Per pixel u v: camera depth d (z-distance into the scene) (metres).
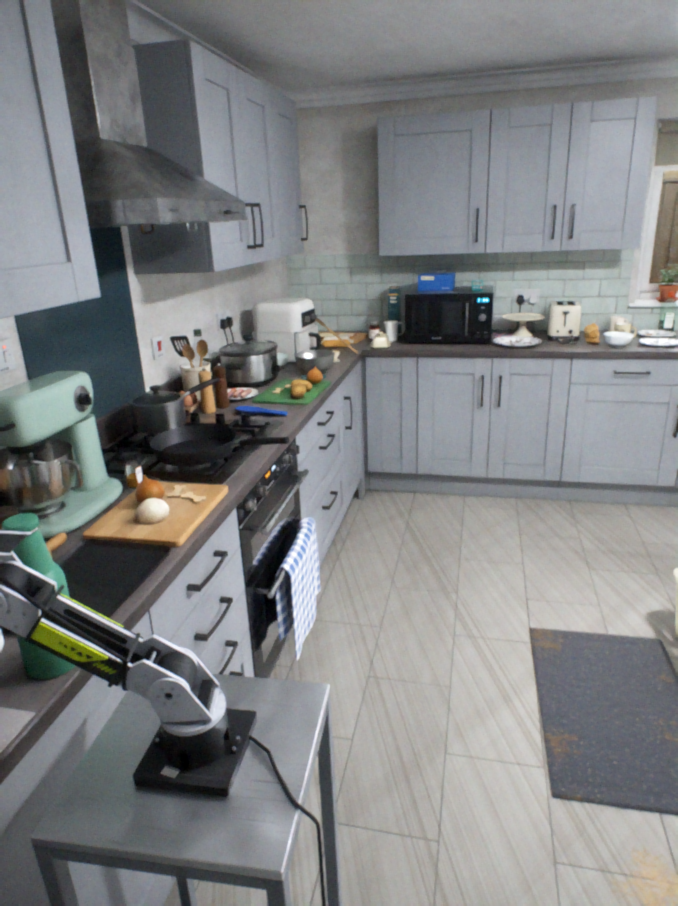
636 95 3.288
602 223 3.262
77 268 1.456
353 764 1.929
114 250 2.132
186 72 1.987
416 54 2.910
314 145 3.728
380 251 3.552
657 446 3.338
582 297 3.689
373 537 3.294
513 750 1.954
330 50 2.777
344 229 3.862
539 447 3.484
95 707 1.125
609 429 3.363
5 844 0.930
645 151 3.098
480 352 3.341
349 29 2.481
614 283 3.624
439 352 3.390
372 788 1.845
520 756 1.932
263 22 2.348
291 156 3.043
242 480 1.782
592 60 3.176
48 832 0.803
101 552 1.412
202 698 0.876
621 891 1.539
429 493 3.785
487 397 3.439
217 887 1.588
